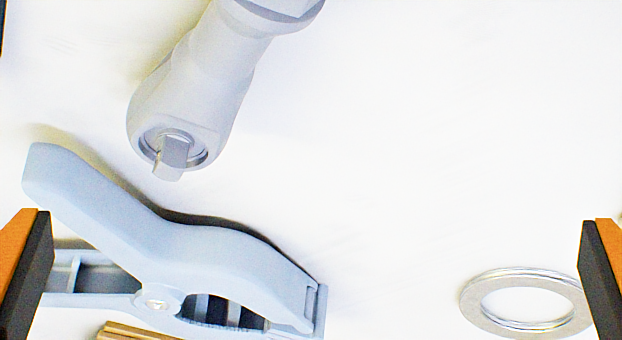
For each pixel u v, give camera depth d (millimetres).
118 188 541
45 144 517
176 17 459
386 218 555
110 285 605
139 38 472
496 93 469
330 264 596
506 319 617
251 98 494
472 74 462
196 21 459
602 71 450
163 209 575
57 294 589
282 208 560
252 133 514
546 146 493
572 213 530
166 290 567
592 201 521
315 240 579
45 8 465
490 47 448
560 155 497
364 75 472
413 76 468
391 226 560
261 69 477
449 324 630
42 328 704
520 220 540
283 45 464
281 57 470
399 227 559
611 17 426
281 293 577
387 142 506
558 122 479
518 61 452
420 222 553
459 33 444
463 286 594
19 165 561
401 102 482
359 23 447
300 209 558
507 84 464
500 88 467
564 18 430
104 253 547
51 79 502
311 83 480
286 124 505
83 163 525
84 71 495
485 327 616
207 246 560
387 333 649
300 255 593
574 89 461
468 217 544
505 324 615
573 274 572
